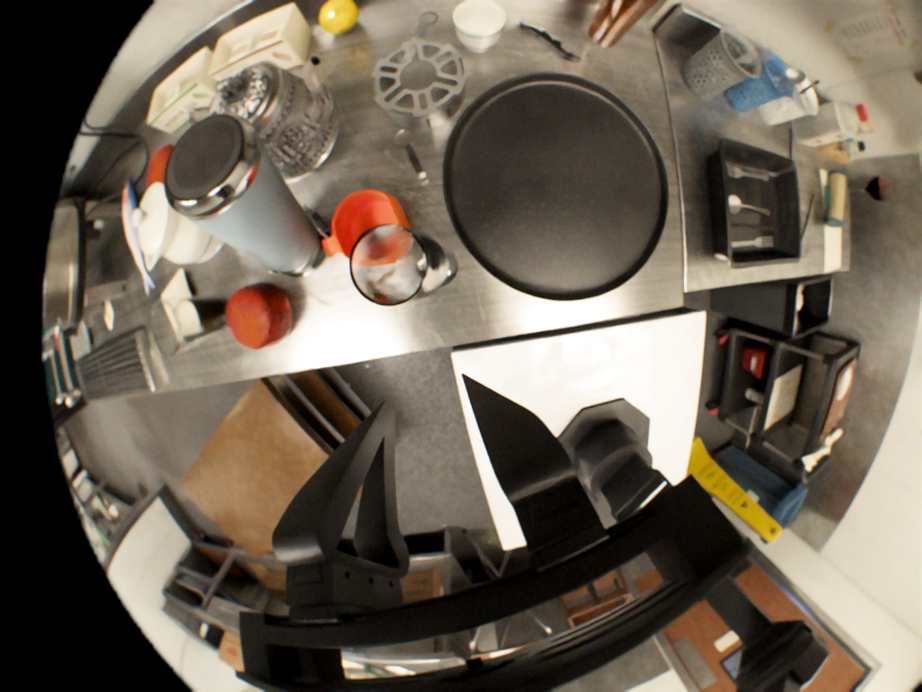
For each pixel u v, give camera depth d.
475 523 1.514
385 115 0.282
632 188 0.398
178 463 0.784
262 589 0.938
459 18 0.241
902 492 0.657
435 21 0.257
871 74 0.272
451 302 0.366
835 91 0.417
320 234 0.282
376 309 0.338
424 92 0.257
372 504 0.083
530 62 0.316
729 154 0.451
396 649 0.657
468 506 1.470
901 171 0.604
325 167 0.274
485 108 0.314
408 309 0.351
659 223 0.416
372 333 0.342
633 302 0.446
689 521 0.053
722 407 1.676
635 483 0.366
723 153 0.410
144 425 0.627
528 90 0.322
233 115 0.081
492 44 0.275
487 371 0.395
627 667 0.850
